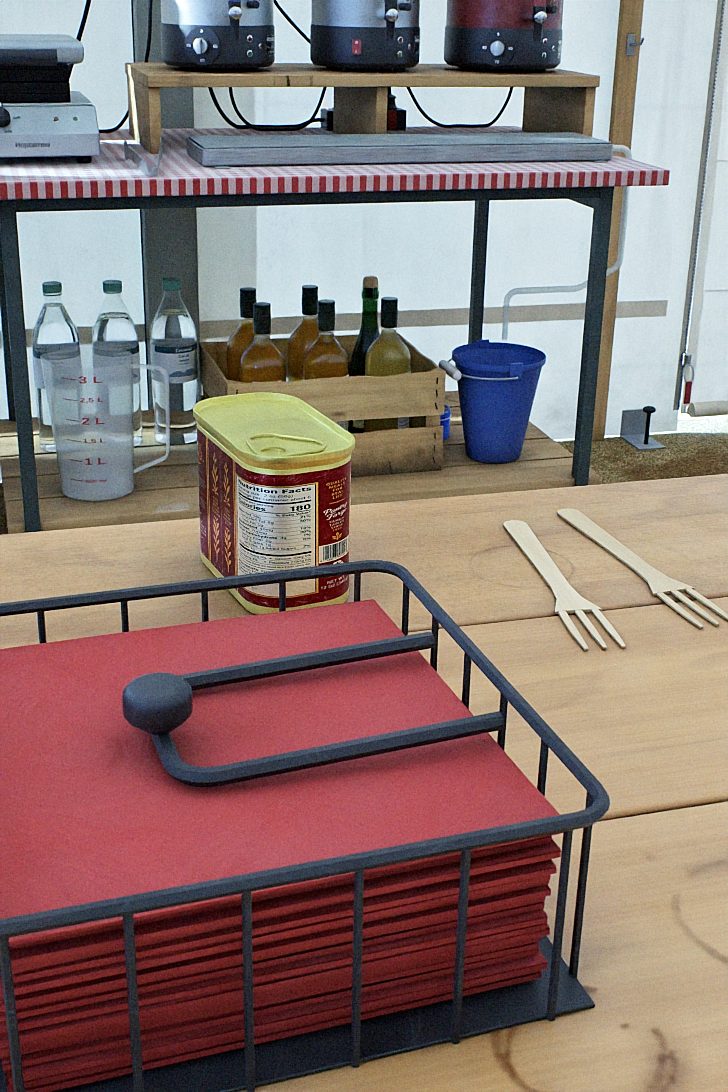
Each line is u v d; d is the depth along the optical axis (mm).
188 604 670
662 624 660
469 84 2434
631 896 465
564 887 389
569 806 514
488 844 373
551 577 704
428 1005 411
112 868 376
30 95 2178
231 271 2984
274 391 2405
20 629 641
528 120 2774
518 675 609
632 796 521
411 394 2480
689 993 421
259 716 454
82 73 2745
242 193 2109
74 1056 375
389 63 2417
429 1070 389
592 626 652
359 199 2214
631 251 3233
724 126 3168
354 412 2463
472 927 402
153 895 344
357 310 3108
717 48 3091
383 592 687
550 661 622
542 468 2579
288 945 381
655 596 690
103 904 341
